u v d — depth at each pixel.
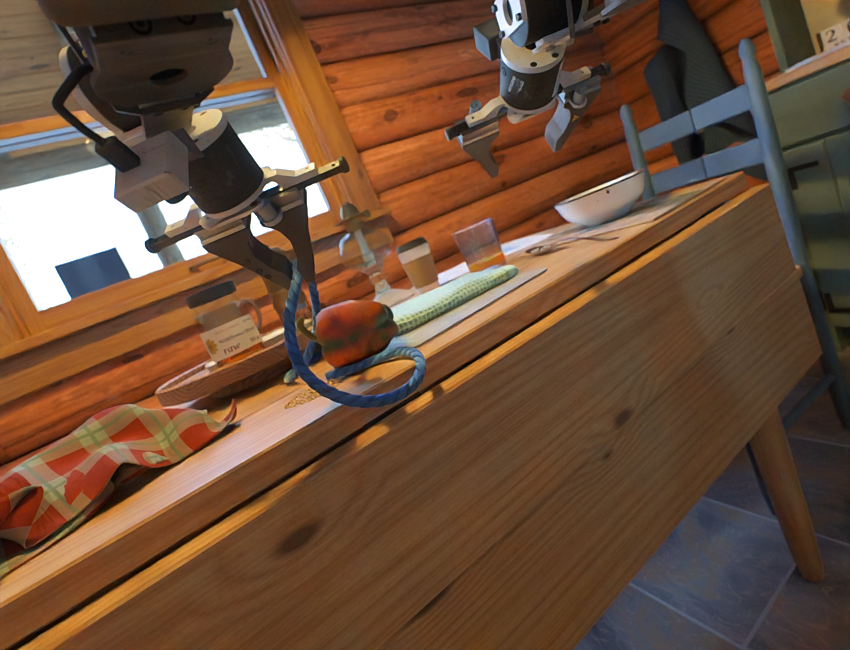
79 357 1.058
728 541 0.939
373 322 0.465
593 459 0.464
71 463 0.394
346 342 0.458
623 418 0.490
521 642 0.404
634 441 0.496
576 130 1.964
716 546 0.940
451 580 0.376
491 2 1.785
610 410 0.482
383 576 0.349
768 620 0.769
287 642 0.313
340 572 0.334
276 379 0.630
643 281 0.525
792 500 0.765
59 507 0.354
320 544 0.329
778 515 0.794
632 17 1.924
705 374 0.567
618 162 2.072
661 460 0.514
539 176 1.855
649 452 0.506
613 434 0.481
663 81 1.764
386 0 1.565
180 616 0.285
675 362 0.541
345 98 1.463
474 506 0.393
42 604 0.276
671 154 2.032
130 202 0.239
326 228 1.334
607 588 0.459
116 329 1.096
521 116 0.428
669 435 0.525
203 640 0.289
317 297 0.494
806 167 1.253
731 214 0.626
